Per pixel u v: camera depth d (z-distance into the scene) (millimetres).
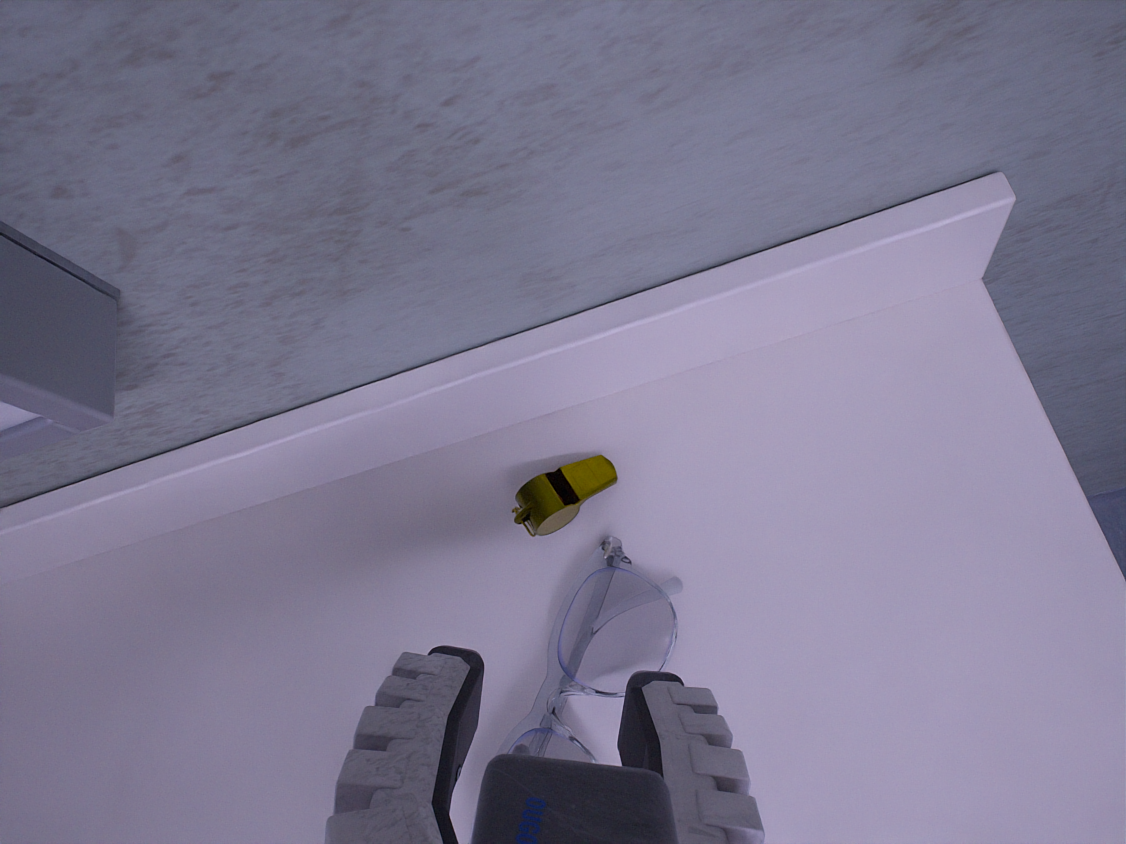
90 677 402
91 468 360
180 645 392
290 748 357
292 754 356
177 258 239
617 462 354
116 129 191
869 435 325
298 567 386
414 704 160
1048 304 410
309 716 359
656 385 360
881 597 305
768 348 350
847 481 322
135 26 168
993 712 282
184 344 283
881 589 306
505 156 227
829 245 292
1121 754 267
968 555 300
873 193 283
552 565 348
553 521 339
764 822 292
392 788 135
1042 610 287
